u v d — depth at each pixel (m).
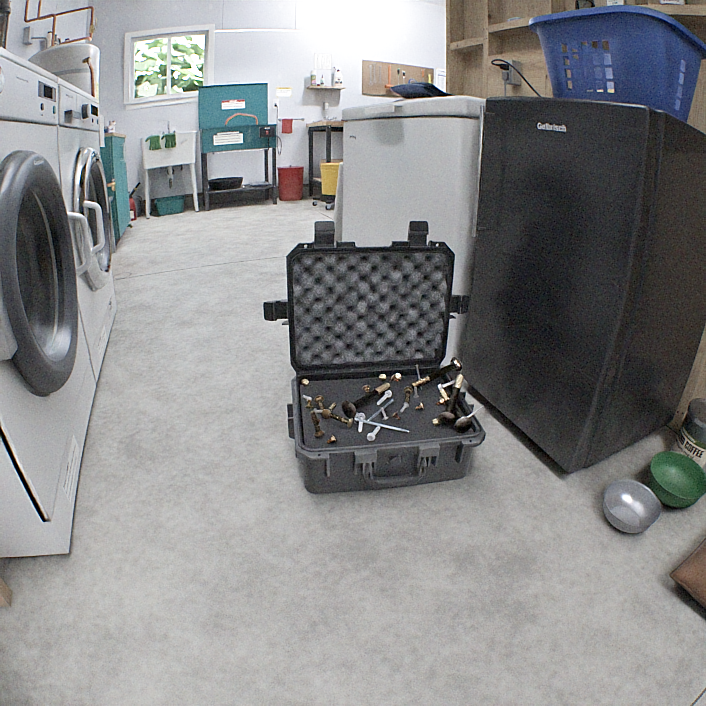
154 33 3.671
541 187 0.870
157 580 0.710
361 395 1.086
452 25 1.757
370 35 4.517
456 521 0.872
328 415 0.955
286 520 0.877
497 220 1.040
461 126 1.063
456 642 0.616
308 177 5.123
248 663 0.579
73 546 0.746
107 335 1.573
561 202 0.825
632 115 0.591
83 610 0.615
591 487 0.930
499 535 0.829
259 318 1.812
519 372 1.059
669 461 0.917
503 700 0.503
